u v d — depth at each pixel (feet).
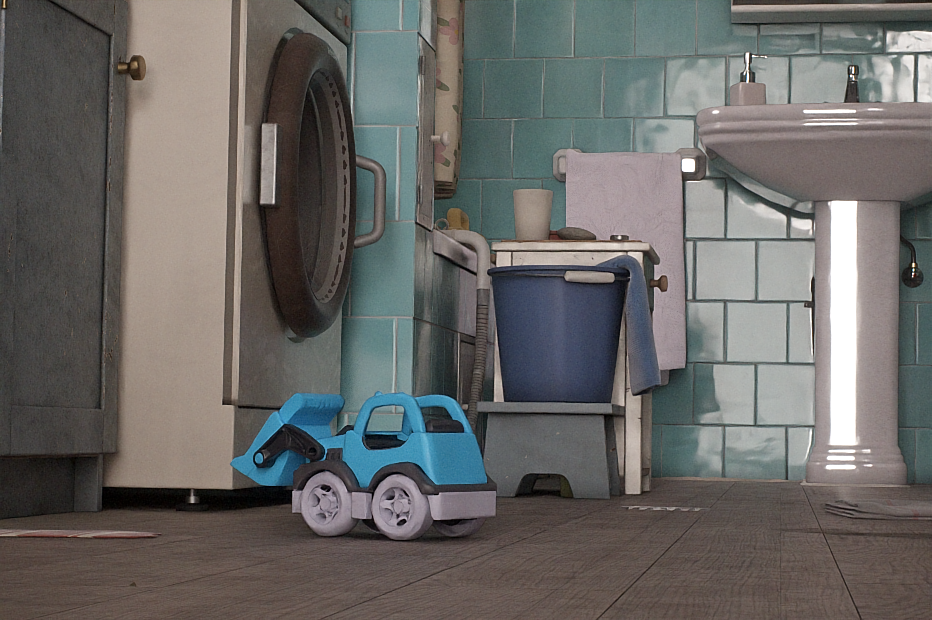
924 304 15.819
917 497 12.226
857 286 14.899
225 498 10.087
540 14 16.448
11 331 7.104
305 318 9.053
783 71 16.106
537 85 16.413
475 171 16.453
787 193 14.949
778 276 16.011
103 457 8.410
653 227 15.890
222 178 8.403
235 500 9.827
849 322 14.895
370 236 9.925
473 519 6.574
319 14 9.679
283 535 6.642
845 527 7.922
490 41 16.500
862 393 14.851
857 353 14.872
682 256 15.848
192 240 8.407
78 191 7.828
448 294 11.459
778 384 15.959
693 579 4.905
